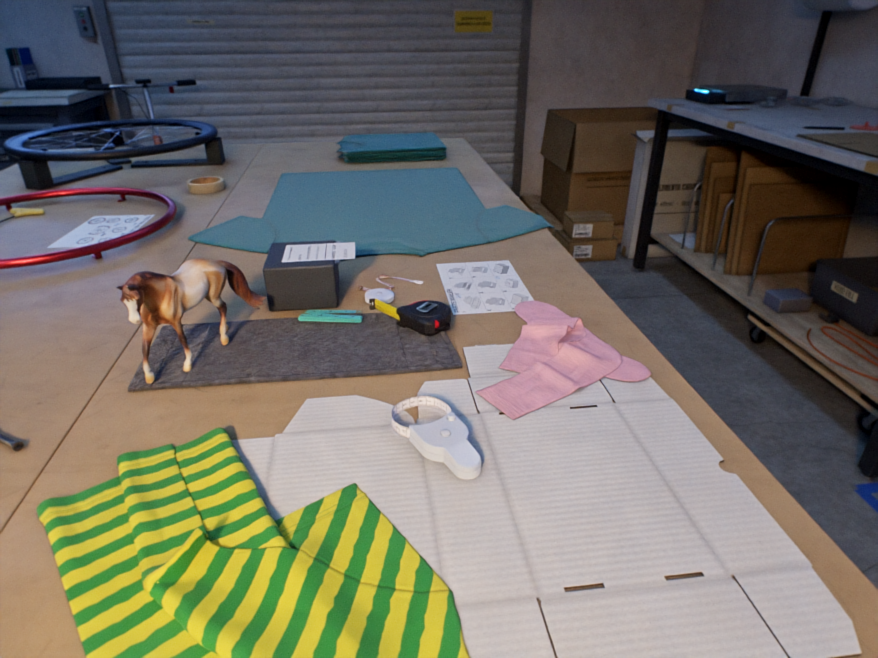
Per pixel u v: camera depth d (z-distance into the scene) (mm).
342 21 3606
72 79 3579
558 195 3718
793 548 517
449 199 1493
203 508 556
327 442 649
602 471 605
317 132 3874
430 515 554
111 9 3430
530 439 652
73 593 481
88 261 1139
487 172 1765
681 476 598
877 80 2620
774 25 3236
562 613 462
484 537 530
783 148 2108
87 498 576
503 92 3910
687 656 431
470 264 1115
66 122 3175
